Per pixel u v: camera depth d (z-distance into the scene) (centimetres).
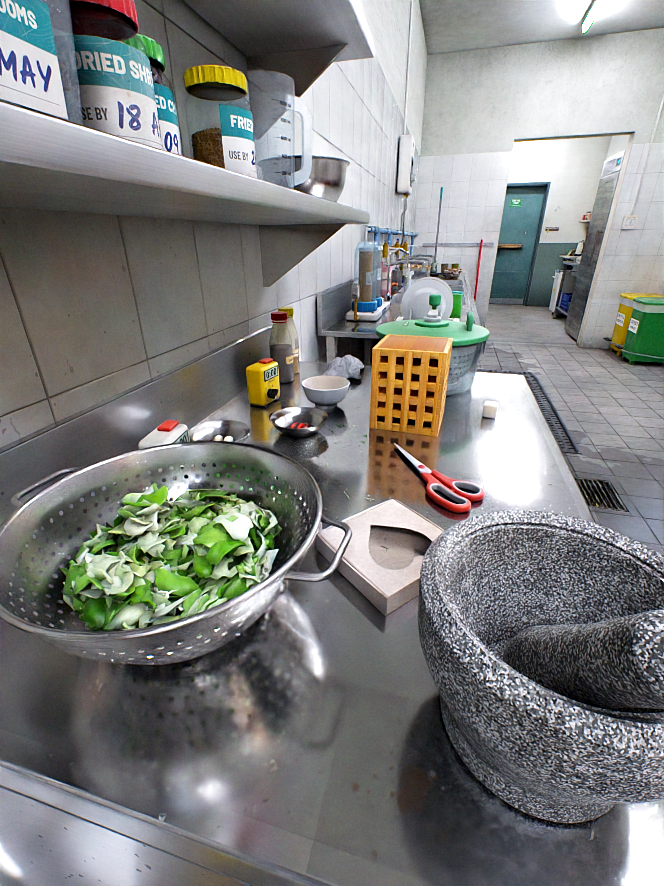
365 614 40.7
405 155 304.7
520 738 20.5
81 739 30.7
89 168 24.6
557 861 24.4
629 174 419.3
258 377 88.2
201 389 84.2
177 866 28.1
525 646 26.5
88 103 34.9
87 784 28.2
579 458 247.8
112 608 32.4
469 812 26.6
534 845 25.1
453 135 443.4
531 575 33.7
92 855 32.0
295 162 83.1
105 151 25.5
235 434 76.6
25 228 48.3
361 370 117.0
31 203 41.7
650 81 387.4
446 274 371.5
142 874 30.7
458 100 429.9
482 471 65.5
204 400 85.7
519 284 803.9
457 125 438.9
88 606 33.1
